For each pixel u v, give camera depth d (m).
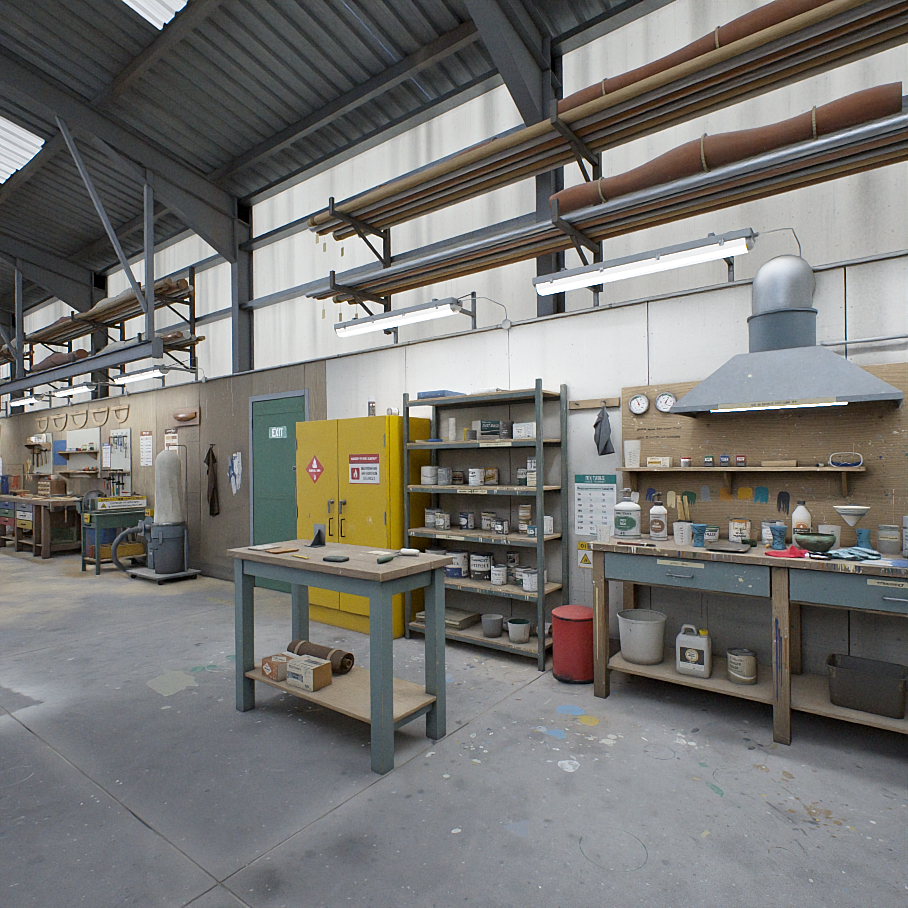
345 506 4.613
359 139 5.384
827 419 3.061
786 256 2.959
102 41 4.778
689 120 3.453
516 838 2.057
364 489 4.478
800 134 2.760
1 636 4.584
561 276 3.505
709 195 3.191
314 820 2.174
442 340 4.691
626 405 3.730
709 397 2.940
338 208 4.676
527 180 4.458
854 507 2.849
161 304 7.271
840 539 3.029
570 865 1.917
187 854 1.991
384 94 5.020
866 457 2.959
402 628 4.462
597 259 3.891
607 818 2.167
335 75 4.871
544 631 3.706
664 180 3.183
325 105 5.209
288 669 2.951
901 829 2.085
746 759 2.583
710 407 2.919
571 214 3.458
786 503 3.179
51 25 4.673
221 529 6.732
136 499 7.613
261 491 6.244
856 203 3.190
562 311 4.265
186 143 5.955
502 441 3.864
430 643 2.807
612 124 3.537
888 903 1.739
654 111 3.382
